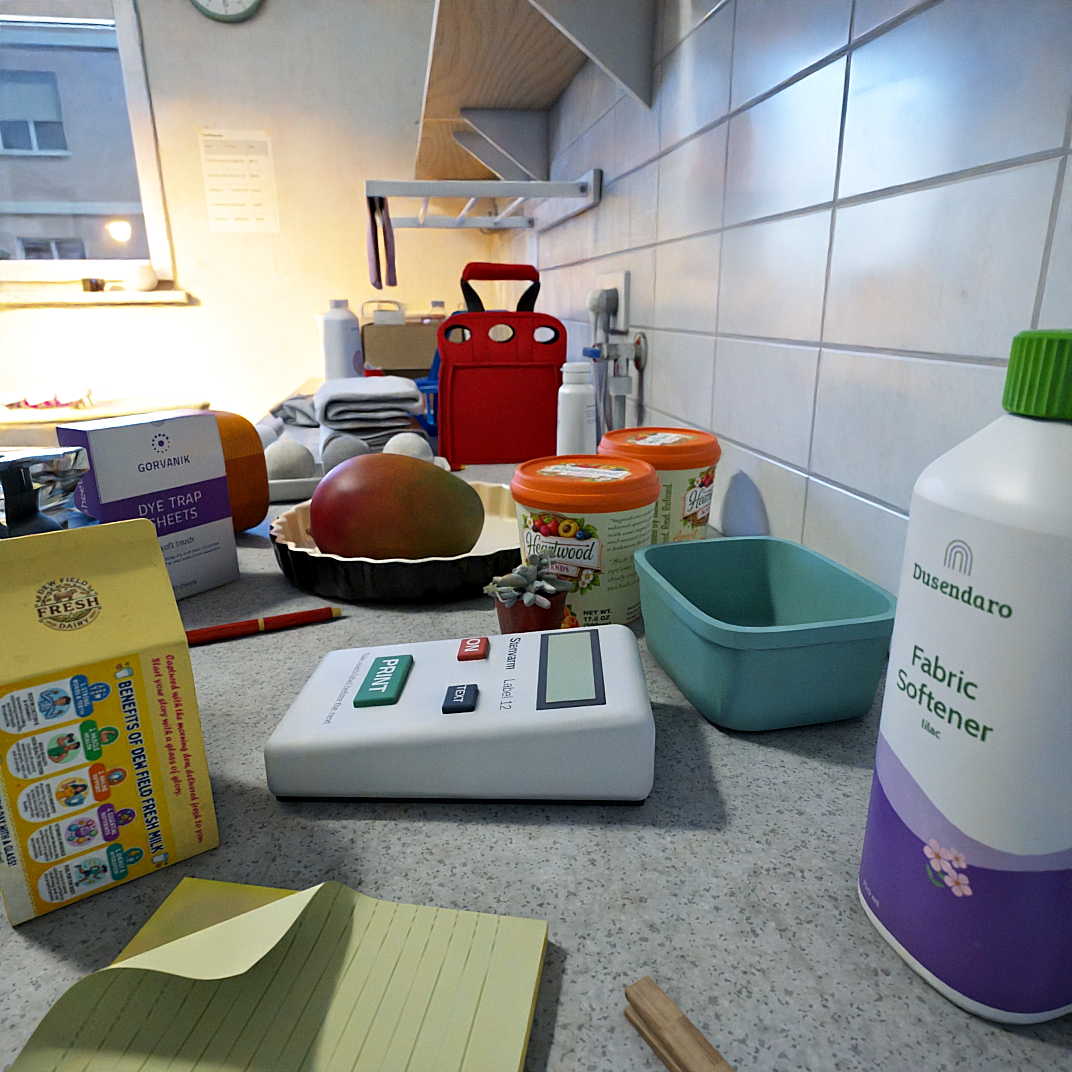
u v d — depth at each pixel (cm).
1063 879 23.2
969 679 23.4
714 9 71.9
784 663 40.2
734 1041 24.8
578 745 34.9
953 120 42.5
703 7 74.3
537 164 151.3
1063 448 21.4
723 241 73.2
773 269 63.8
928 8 43.9
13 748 28.2
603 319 107.6
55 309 232.2
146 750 31.0
